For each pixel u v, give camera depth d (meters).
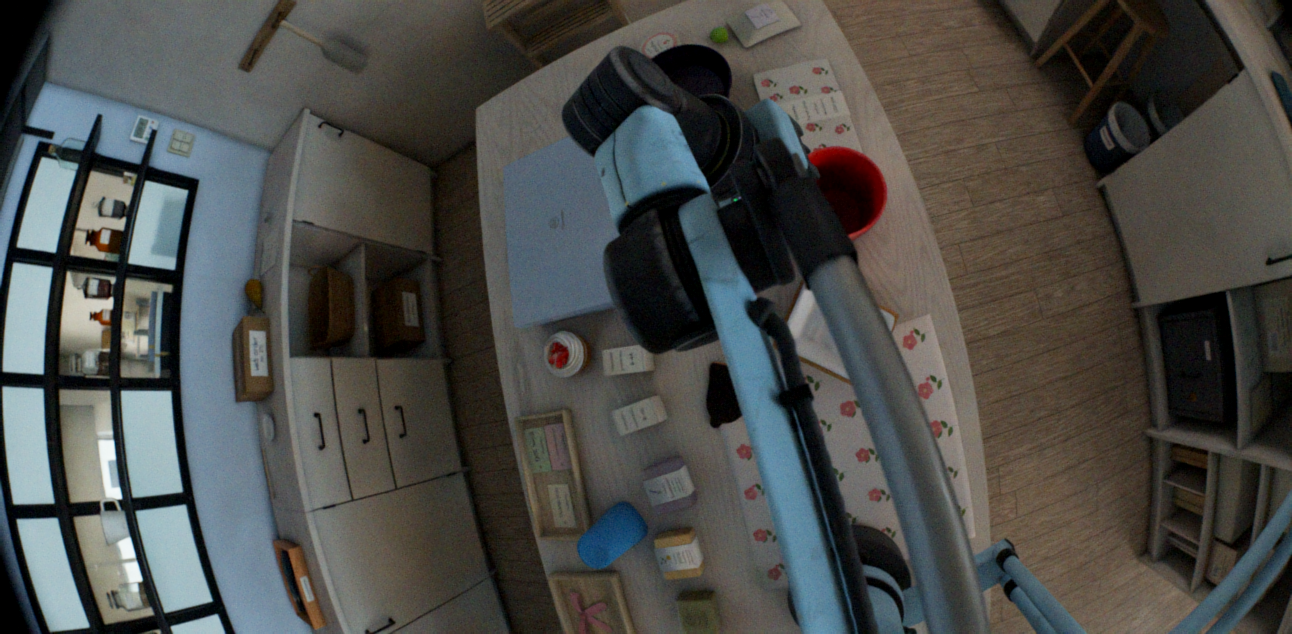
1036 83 0.977
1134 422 0.817
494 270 0.662
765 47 0.525
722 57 0.494
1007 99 1.029
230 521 0.833
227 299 1.014
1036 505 0.954
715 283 0.148
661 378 0.553
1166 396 0.706
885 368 0.087
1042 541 0.927
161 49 0.424
